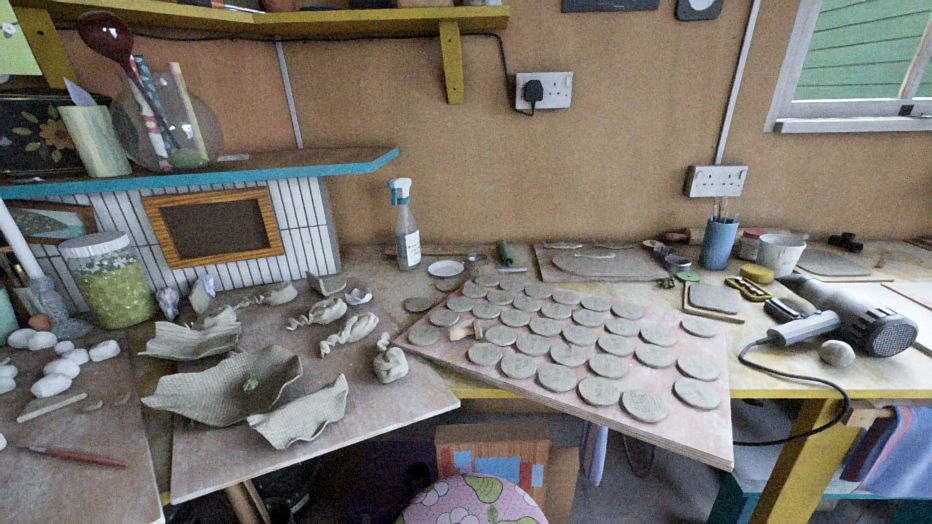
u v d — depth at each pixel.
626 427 0.537
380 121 1.091
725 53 0.995
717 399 0.566
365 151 1.035
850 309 0.703
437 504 0.756
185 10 0.748
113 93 0.838
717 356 0.666
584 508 1.200
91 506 0.451
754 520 0.868
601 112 1.064
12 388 0.636
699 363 0.641
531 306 0.824
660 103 1.050
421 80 1.042
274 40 0.996
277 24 0.857
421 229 1.229
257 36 0.983
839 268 0.986
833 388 0.617
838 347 0.654
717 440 0.508
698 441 0.507
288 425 0.523
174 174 0.775
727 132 1.068
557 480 1.010
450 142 1.110
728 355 0.699
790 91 1.056
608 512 1.187
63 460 0.509
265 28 0.903
